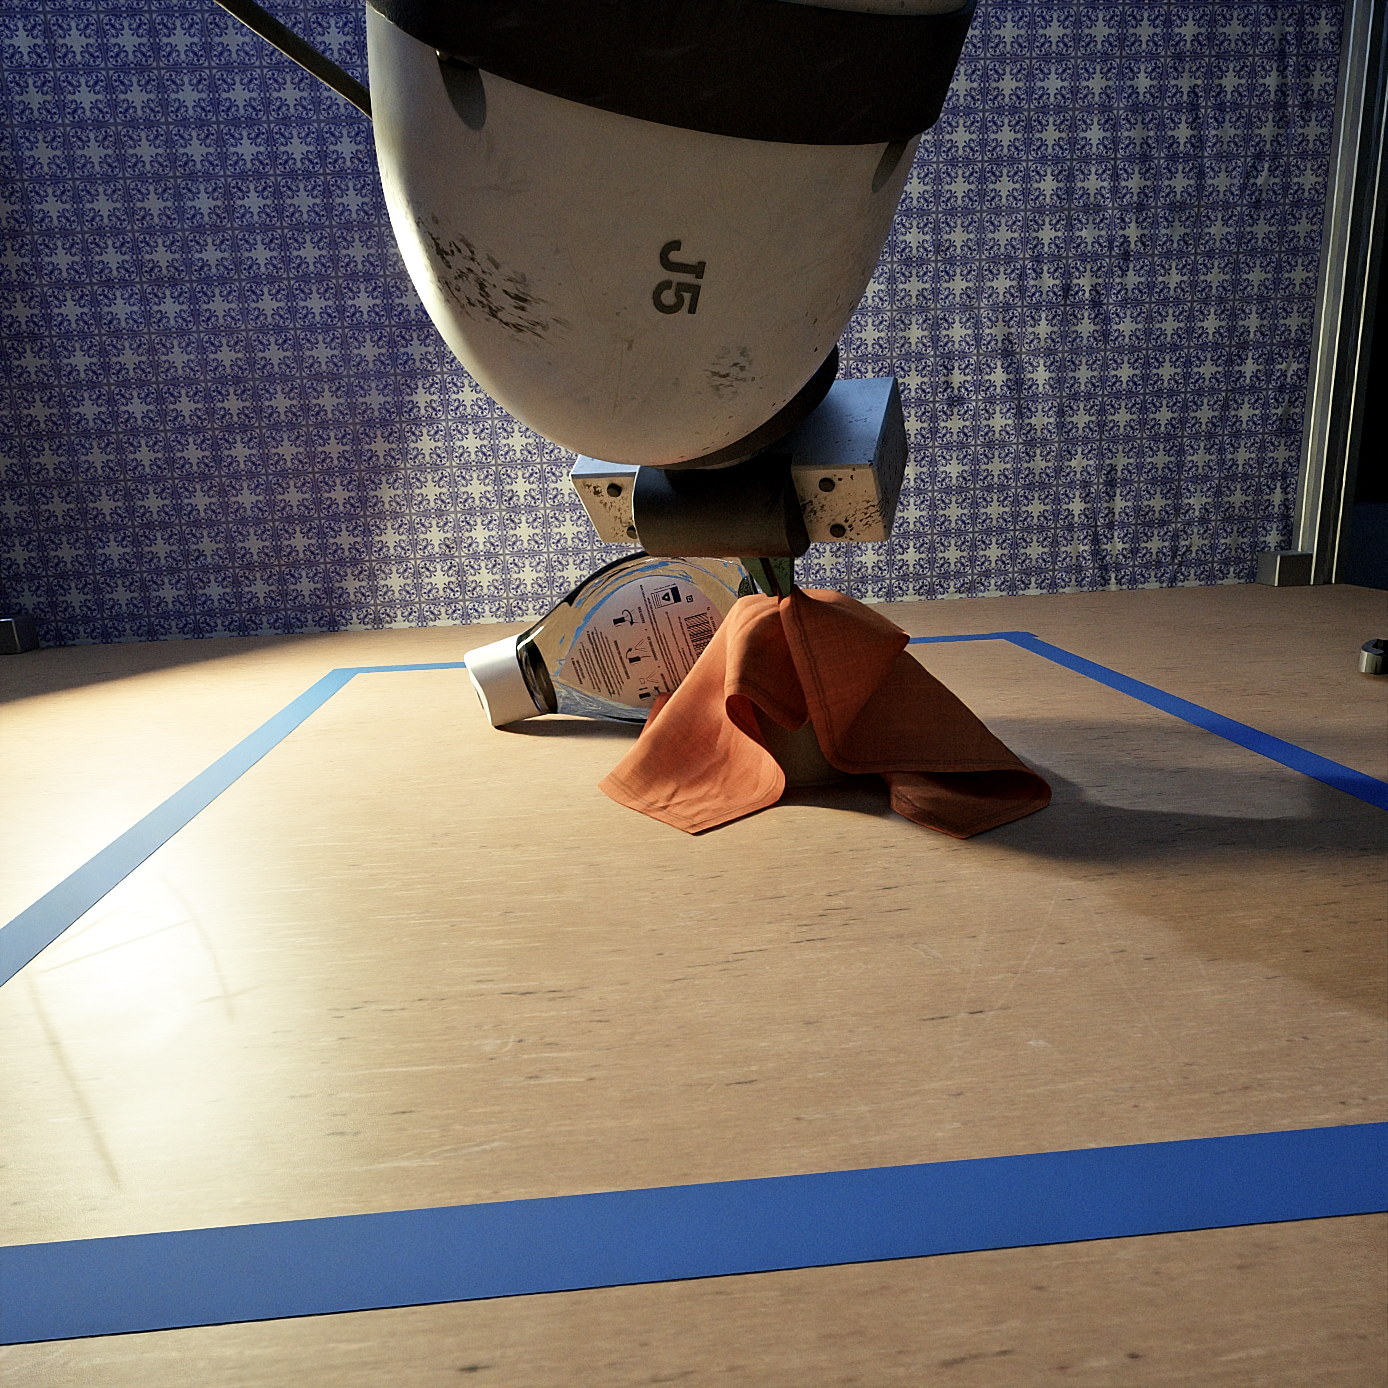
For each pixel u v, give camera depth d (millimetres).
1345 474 1043
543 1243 208
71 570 994
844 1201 216
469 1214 217
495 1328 188
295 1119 252
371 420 985
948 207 985
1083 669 715
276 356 964
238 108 913
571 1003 301
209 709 705
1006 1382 173
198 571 1005
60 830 470
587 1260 203
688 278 161
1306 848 391
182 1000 312
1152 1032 274
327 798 500
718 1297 193
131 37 893
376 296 960
